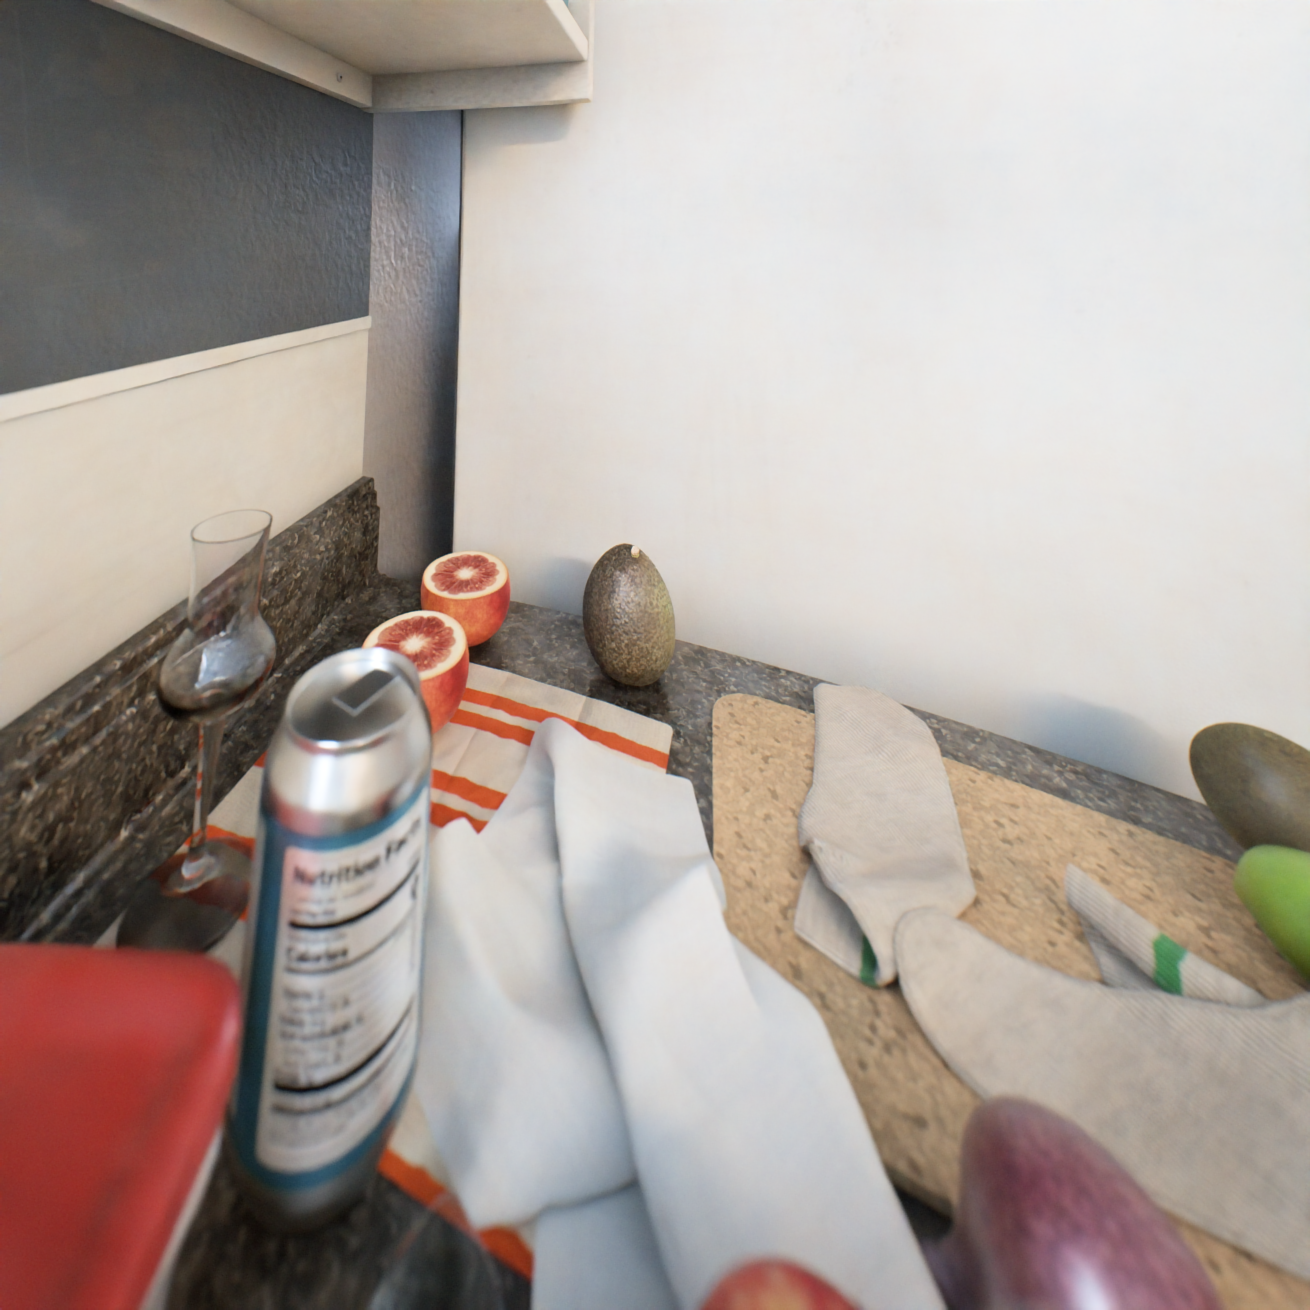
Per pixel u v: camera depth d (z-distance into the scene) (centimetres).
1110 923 36.1
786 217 57.4
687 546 59.1
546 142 64.2
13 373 34.8
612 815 39.3
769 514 57.2
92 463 38.8
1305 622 48.7
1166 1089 32.3
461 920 31.7
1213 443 49.8
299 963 26.6
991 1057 32.0
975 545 53.1
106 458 39.5
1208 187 50.2
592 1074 28.8
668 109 60.7
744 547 57.7
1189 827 45.5
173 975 25.9
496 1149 27.4
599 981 30.1
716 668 53.1
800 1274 21.4
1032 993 34.4
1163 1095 32.1
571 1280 26.1
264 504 52.1
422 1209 27.6
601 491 61.5
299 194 55.1
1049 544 52.0
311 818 26.7
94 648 39.9
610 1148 27.9
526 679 50.6
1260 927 37.9
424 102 61.7
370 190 66.0
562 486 62.6
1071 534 51.6
